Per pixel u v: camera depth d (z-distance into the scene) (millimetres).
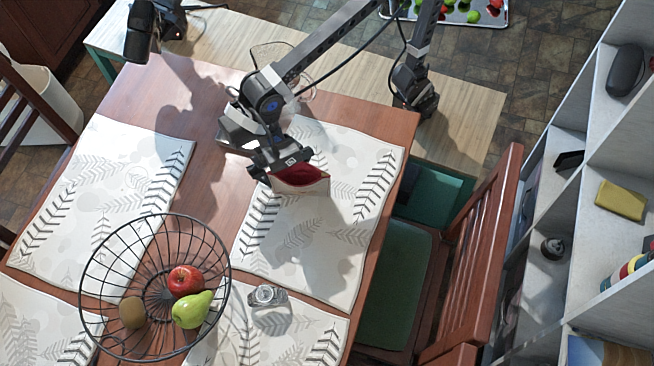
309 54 1008
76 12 2294
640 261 908
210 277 1137
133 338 1085
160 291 1119
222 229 1188
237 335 1076
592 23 2377
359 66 1584
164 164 1271
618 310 882
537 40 2347
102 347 987
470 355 854
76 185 1254
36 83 2112
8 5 1940
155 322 1098
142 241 1179
